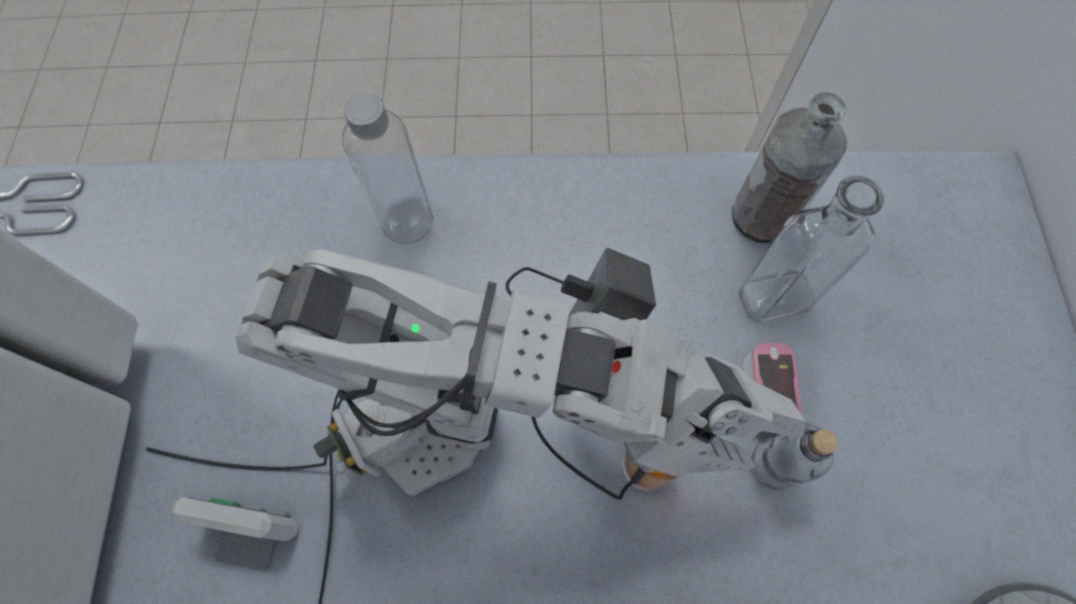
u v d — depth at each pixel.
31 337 0.404
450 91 1.754
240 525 0.432
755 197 0.531
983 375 0.529
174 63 1.805
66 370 0.456
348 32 1.838
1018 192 0.594
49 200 0.602
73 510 0.434
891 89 0.838
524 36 1.824
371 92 1.756
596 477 0.502
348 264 0.314
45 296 0.415
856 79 0.932
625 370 0.333
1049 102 0.571
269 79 1.778
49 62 1.815
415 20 1.852
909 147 0.800
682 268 0.568
